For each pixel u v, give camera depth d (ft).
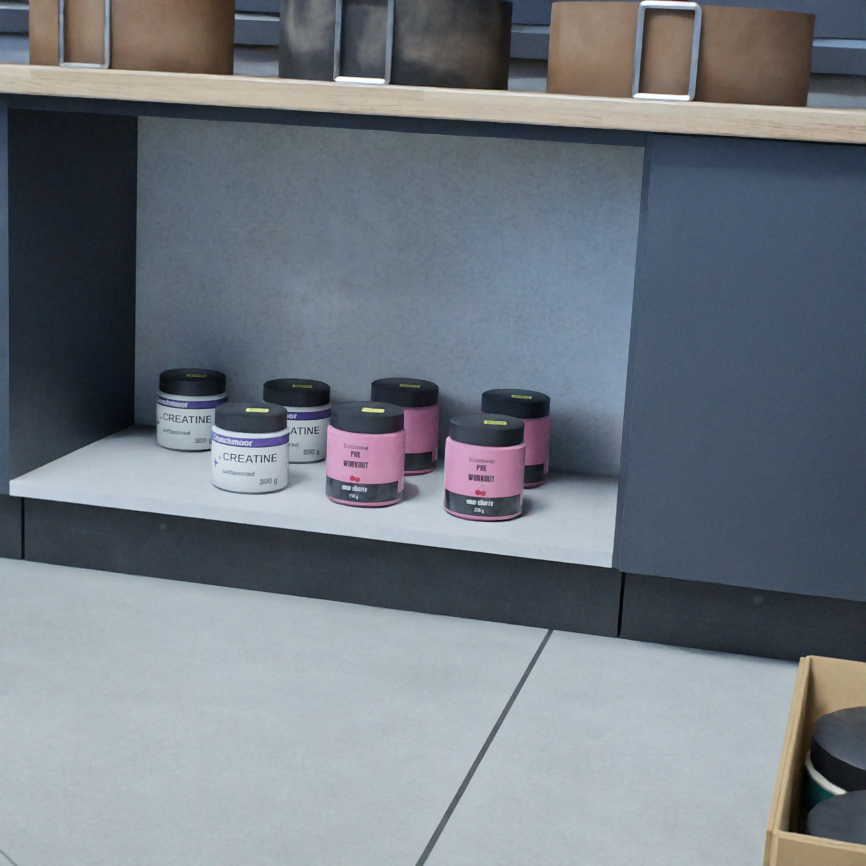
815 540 5.762
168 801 4.678
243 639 6.027
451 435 6.360
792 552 5.791
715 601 6.131
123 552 6.698
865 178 5.477
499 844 4.524
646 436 5.835
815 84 6.698
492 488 6.294
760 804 4.866
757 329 5.664
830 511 5.729
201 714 5.314
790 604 6.064
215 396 7.212
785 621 6.081
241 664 5.775
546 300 7.117
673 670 5.944
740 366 5.704
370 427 6.374
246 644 5.977
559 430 7.220
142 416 7.700
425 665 5.861
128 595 6.451
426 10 5.903
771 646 6.113
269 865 4.336
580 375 7.147
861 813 3.499
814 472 5.715
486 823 4.647
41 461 6.829
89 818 4.548
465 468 6.299
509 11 6.161
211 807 4.655
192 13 6.260
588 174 6.964
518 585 6.309
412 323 7.286
